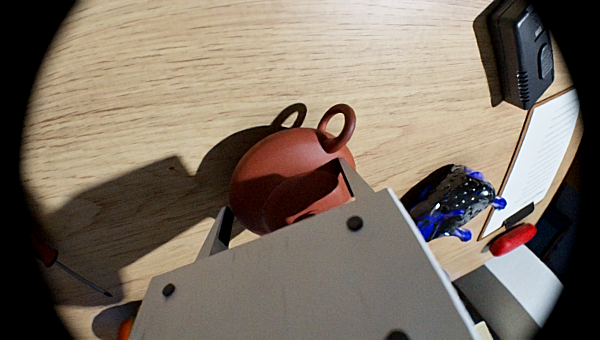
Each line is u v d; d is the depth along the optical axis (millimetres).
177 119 165
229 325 78
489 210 429
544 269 617
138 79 143
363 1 161
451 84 229
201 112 168
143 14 125
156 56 140
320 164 167
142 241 212
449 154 289
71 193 165
